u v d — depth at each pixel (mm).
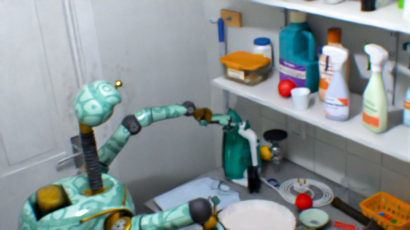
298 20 1884
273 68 2207
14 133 2159
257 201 2014
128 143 2437
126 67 2320
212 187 2177
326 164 2160
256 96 1967
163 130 2540
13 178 2207
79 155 2293
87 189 1730
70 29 2144
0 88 2075
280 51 1979
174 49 2450
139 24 2301
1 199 2200
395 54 1742
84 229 1590
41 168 2272
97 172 1676
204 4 2469
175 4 2386
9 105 2115
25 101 2150
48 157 2287
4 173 2186
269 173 2253
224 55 2358
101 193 1698
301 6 1652
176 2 2386
